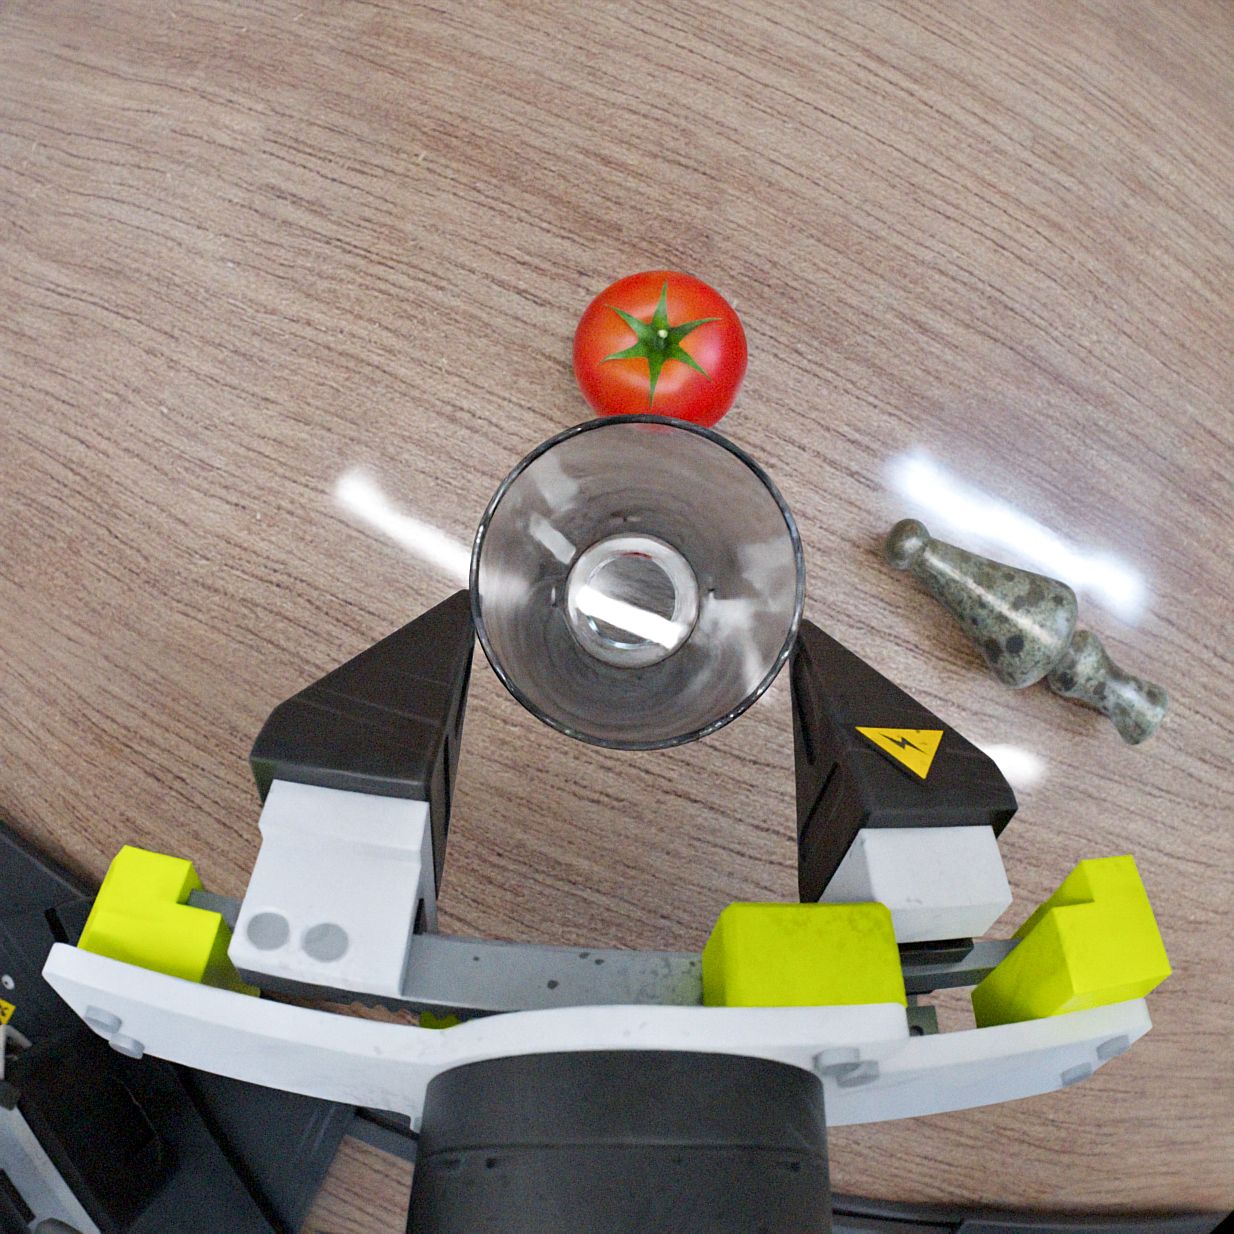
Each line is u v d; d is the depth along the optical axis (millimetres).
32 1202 185
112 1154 217
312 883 105
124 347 335
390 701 129
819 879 125
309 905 102
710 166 321
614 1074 78
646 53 330
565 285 320
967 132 313
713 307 269
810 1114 80
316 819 109
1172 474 288
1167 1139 245
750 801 291
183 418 328
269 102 344
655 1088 77
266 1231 240
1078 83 312
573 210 323
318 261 331
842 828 119
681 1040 80
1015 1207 251
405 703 128
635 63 330
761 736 294
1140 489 289
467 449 316
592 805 296
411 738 120
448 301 323
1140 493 289
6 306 346
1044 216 306
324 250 331
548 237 323
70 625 323
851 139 317
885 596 296
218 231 337
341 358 325
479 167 329
